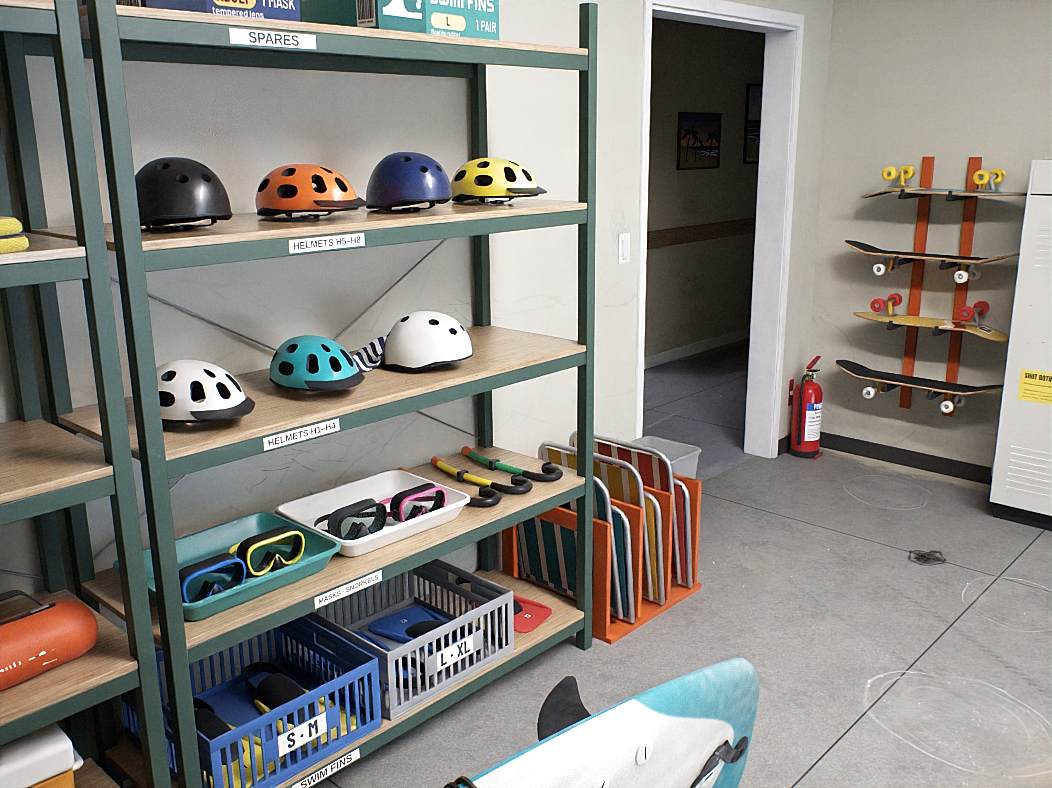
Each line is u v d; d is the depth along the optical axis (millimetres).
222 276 2472
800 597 3448
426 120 2884
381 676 2489
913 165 4499
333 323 2756
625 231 3702
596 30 2638
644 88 3618
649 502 3229
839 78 4659
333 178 2206
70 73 1651
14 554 2202
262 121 2483
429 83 2868
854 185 4711
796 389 4882
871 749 2595
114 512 1867
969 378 4512
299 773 2302
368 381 2444
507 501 2763
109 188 1762
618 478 3221
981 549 3833
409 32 2175
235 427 2065
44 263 1676
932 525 4070
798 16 4366
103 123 1728
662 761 1286
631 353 3867
